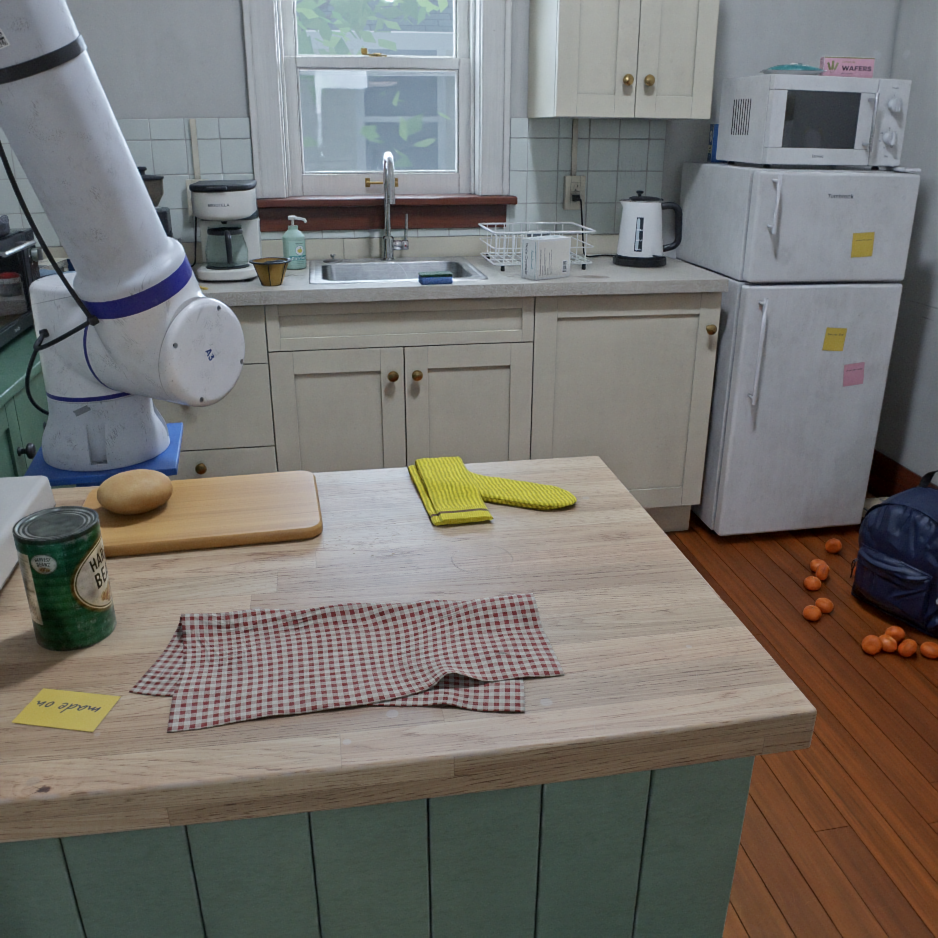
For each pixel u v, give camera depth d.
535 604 0.800
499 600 0.803
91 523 0.738
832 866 1.641
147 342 1.160
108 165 1.039
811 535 3.015
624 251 2.853
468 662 0.735
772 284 2.637
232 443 2.578
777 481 2.872
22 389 1.791
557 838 0.716
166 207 2.631
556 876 0.732
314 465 2.657
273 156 2.819
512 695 0.692
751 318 2.642
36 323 1.273
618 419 2.781
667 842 0.741
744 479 2.846
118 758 0.619
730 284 2.716
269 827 0.660
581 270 2.766
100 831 0.598
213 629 0.772
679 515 3.026
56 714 0.664
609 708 0.680
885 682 2.203
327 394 2.584
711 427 2.919
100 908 0.661
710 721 0.664
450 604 0.807
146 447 1.352
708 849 0.754
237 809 0.612
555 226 3.081
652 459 2.856
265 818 0.656
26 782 0.593
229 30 2.677
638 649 0.757
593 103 2.597
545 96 2.684
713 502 2.938
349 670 0.723
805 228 2.567
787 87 2.458
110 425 1.316
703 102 2.652
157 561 0.906
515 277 2.628
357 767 0.617
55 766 0.610
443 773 0.632
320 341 2.515
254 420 2.565
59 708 0.671
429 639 0.767
